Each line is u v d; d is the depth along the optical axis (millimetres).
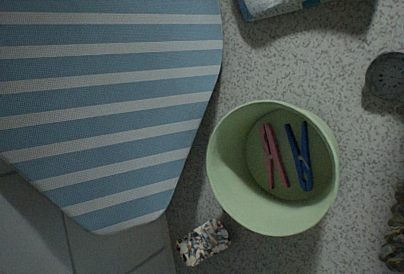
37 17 299
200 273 477
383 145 344
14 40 289
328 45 357
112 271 410
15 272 316
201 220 465
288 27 375
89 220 317
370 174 353
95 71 323
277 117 390
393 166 342
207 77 389
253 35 396
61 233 360
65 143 308
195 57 381
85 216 315
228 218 444
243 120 370
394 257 343
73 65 313
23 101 291
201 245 452
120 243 426
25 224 329
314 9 360
